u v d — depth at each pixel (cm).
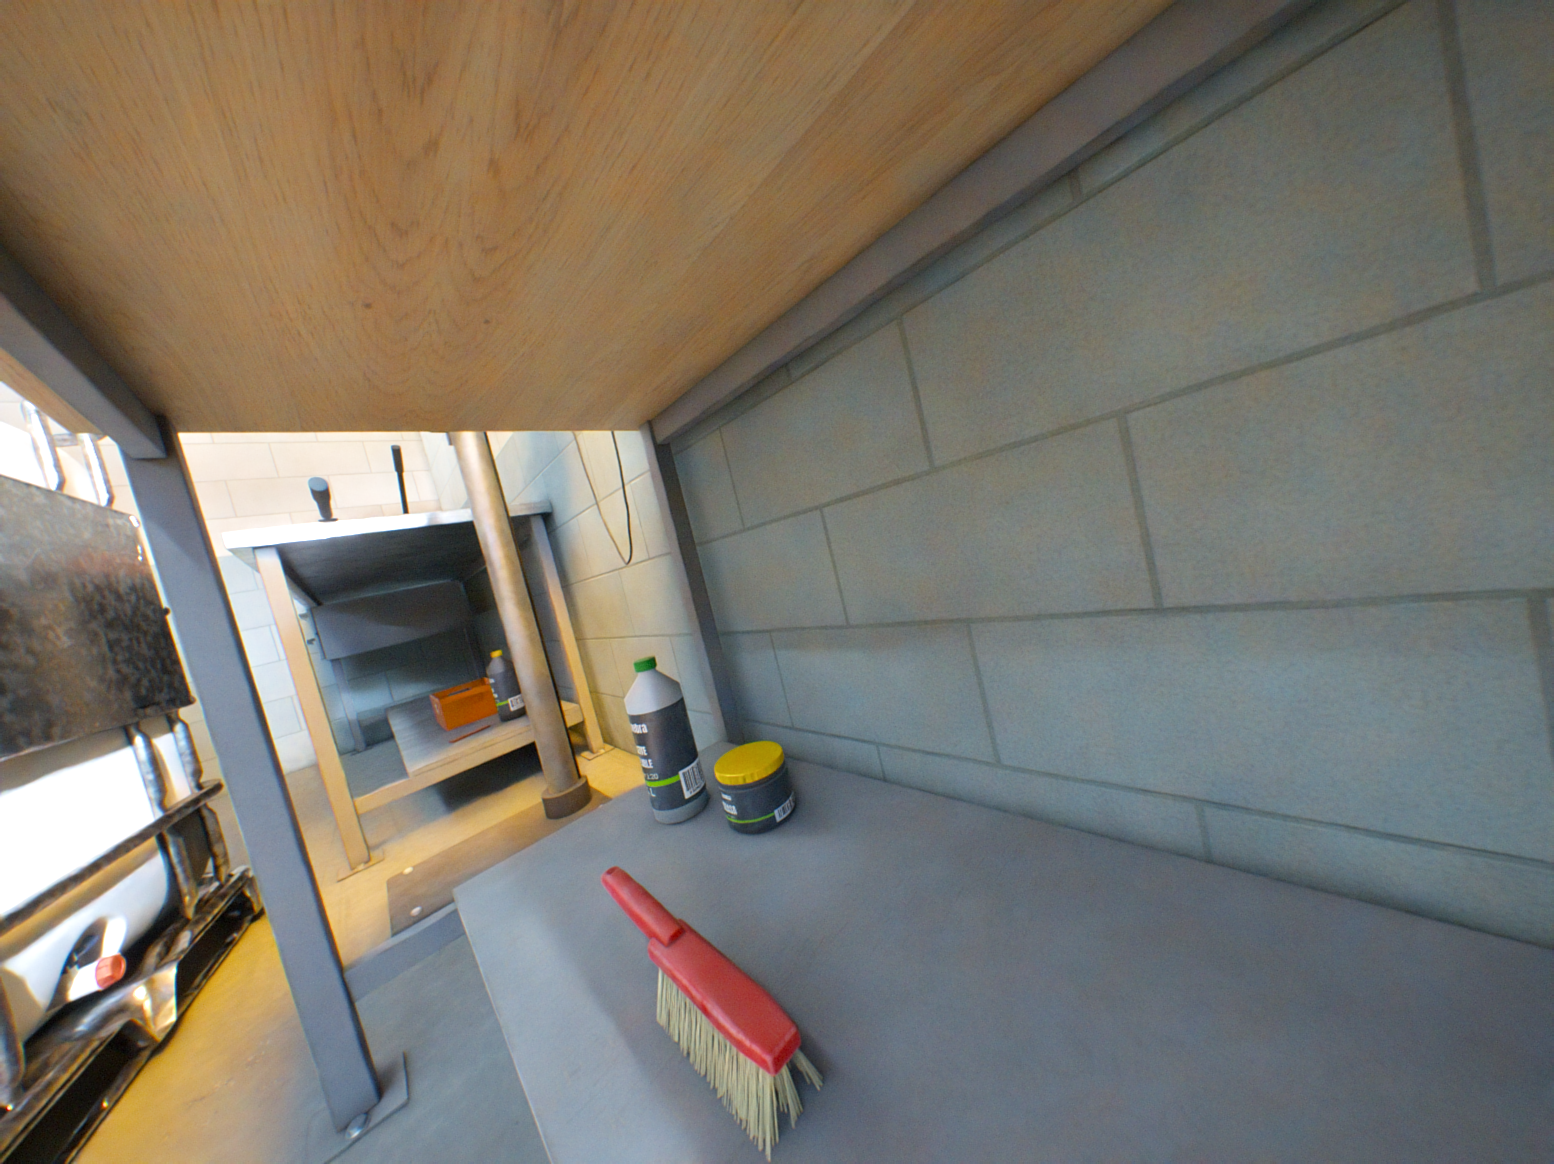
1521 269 29.4
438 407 66.8
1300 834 42.3
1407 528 34.6
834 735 83.7
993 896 43.6
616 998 42.5
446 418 70.9
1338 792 40.0
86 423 51.0
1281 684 41.1
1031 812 60.2
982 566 58.0
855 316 63.2
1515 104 28.4
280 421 60.3
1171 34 33.6
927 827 55.4
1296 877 43.1
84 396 39.1
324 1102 59.8
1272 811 43.4
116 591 91.3
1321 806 41.0
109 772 83.5
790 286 57.8
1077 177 43.7
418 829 137.5
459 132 30.4
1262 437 38.8
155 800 90.4
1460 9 29.0
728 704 97.7
